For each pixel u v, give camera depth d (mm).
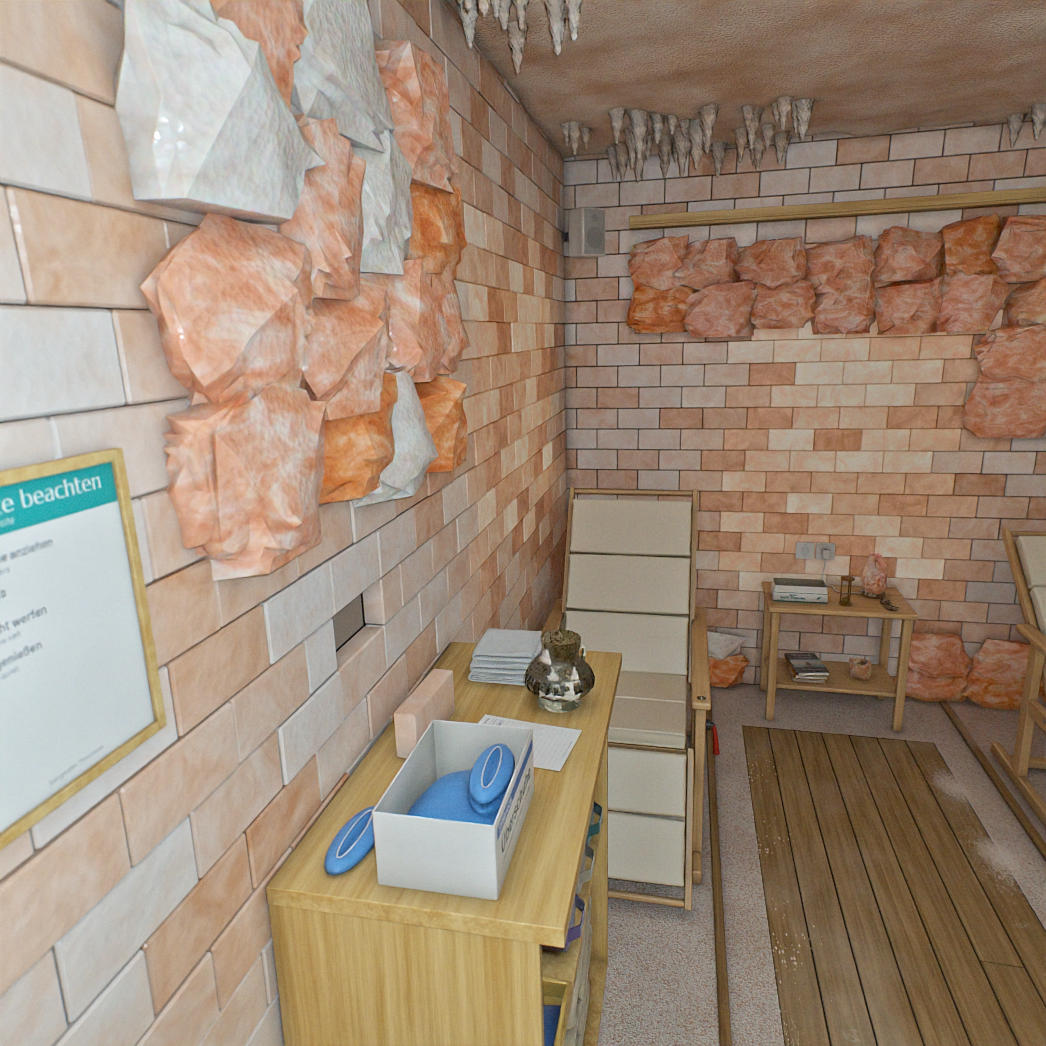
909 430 3322
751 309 3267
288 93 982
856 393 3330
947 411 3273
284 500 959
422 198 1510
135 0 735
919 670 3515
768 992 2046
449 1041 1087
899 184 3098
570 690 1514
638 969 2111
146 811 843
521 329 2612
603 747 1444
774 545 3571
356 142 1193
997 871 2477
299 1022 1141
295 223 1012
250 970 1066
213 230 893
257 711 1056
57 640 711
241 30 890
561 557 3611
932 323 3155
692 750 2417
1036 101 2709
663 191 3290
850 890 2401
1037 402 3112
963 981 2076
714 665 3706
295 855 1150
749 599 3662
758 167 3105
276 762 1113
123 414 795
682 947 2182
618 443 3607
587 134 2866
